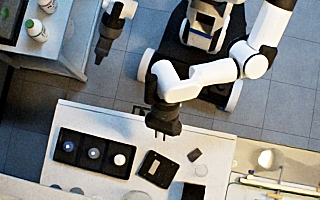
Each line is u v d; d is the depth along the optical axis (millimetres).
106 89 2443
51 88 2462
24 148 2415
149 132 1511
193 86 1122
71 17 2253
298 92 2379
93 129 1524
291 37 2432
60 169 1507
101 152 1506
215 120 2381
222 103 2225
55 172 1507
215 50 1826
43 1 1647
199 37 1745
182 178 1480
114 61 2466
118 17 1410
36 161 2399
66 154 1512
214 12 1572
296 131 2345
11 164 2404
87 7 2351
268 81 2399
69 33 2248
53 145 1523
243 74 1187
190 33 1741
